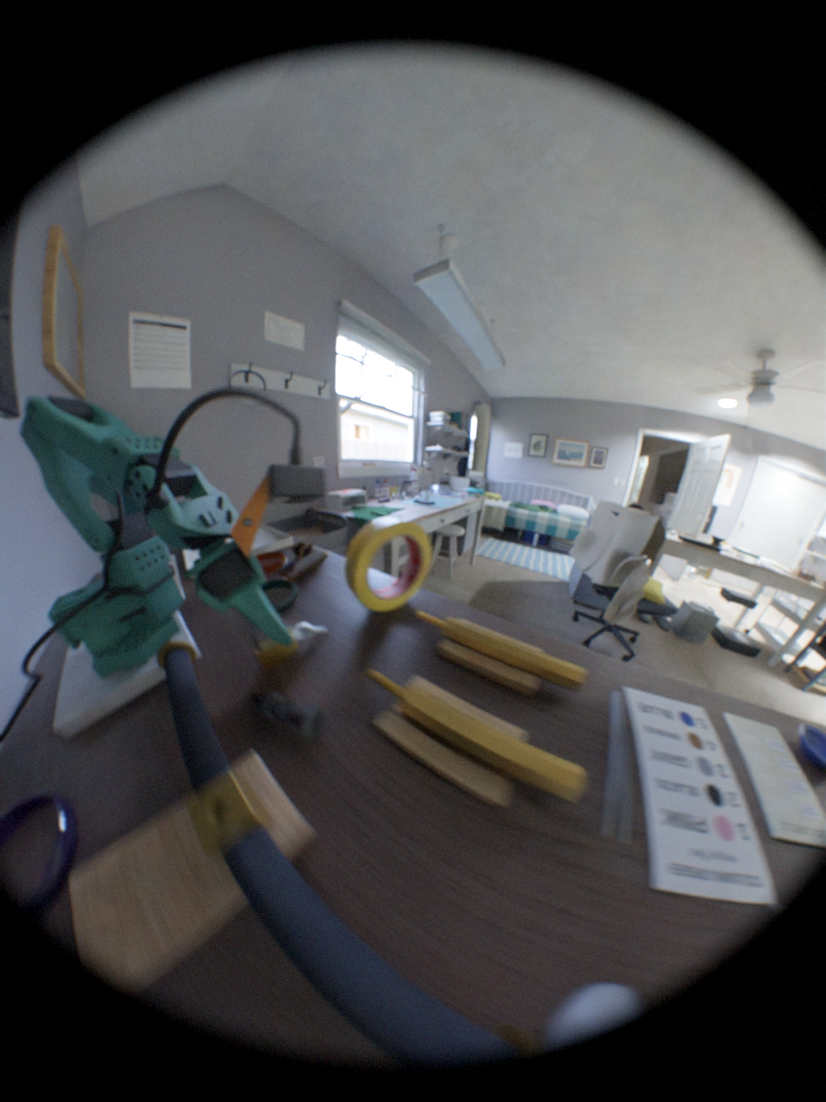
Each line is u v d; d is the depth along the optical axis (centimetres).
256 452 84.9
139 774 6.0
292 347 76.7
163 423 51.0
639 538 72.2
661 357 94.0
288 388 83.7
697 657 81.4
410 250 66.2
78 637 8.5
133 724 8.5
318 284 69.0
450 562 190.8
